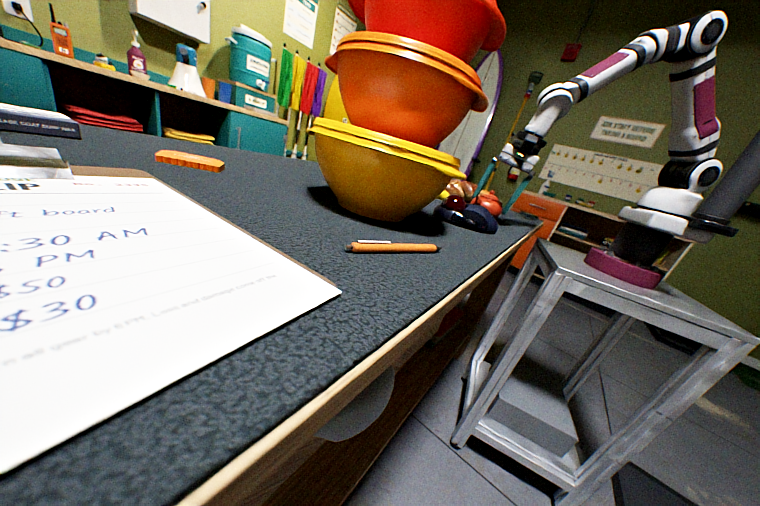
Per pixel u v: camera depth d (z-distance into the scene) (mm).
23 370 86
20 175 209
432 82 294
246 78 1817
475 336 1614
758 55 2038
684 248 2138
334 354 133
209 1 1606
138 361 99
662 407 631
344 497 514
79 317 109
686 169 615
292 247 234
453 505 772
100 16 1412
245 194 341
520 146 546
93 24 1406
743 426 1499
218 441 86
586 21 2559
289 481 514
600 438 1146
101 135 427
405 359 303
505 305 1059
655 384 1657
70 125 356
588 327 2179
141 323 115
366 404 188
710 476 1116
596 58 2573
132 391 89
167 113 1776
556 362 1589
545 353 1648
